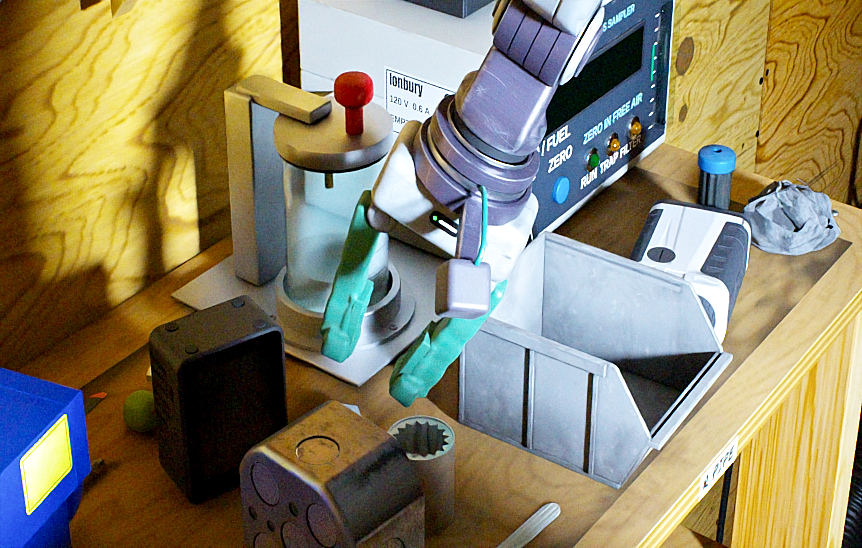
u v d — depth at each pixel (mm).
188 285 1136
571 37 810
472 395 999
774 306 1129
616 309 1041
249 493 860
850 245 1198
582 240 1203
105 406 1027
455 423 1015
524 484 965
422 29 1110
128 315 1115
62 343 1086
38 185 1036
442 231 880
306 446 838
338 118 1059
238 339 920
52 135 1035
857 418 1306
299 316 1075
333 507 809
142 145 1107
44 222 1049
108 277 1114
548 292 1068
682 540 1456
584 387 946
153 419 991
